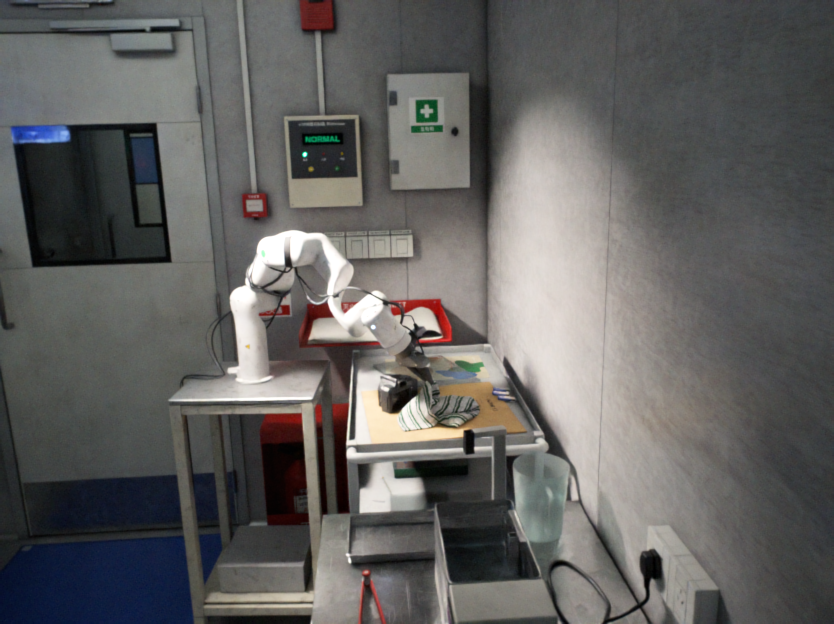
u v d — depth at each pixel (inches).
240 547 97.31
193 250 109.62
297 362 98.08
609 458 56.91
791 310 31.32
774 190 32.26
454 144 102.67
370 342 99.93
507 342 98.69
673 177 42.88
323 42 103.69
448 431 73.02
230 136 105.94
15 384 112.74
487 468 93.11
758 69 33.17
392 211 110.29
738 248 35.62
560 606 50.68
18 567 110.64
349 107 106.13
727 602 38.24
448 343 116.09
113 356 112.75
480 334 116.10
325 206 106.31
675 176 42.59
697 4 38.93
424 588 53.07
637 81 47.93
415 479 90.62
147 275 110.05
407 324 106.79
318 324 108.15
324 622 49.62
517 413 77.72
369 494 87.11
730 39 35.59
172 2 101.01
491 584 42.64
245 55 102.79
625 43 49.84
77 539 118.30
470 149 108.84
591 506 62.31
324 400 98.91
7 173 105.02
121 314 111.23
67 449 115.94
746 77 34.24
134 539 117.65
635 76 48.25
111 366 113.12
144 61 102.63
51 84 102.51
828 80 28.20
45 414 114.27
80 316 110.86
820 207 29.02
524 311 86.76
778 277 32.22
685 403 42.47
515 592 41.84
